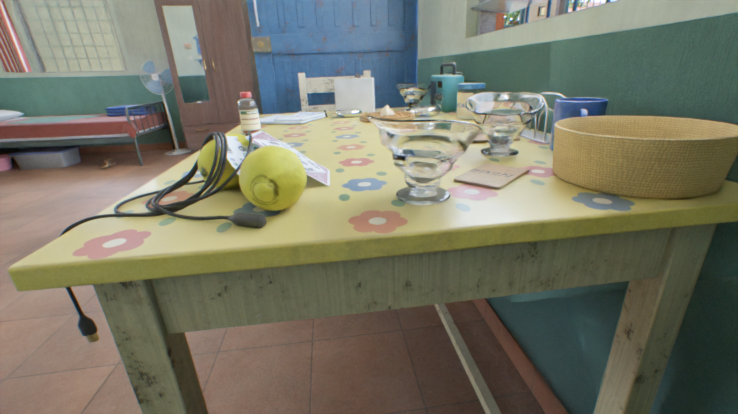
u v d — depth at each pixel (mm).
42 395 1084
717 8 483
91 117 4107
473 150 675
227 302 397
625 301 528
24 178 3547
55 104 4440
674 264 454
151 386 412
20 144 3676
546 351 948
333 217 389
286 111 2040
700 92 509
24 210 2659
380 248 347
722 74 481
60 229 2295
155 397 418
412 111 1167
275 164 375
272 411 1000
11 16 4080
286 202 391
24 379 1145
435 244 354
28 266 309
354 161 625
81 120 3857
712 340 520
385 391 1050
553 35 818
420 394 1036
